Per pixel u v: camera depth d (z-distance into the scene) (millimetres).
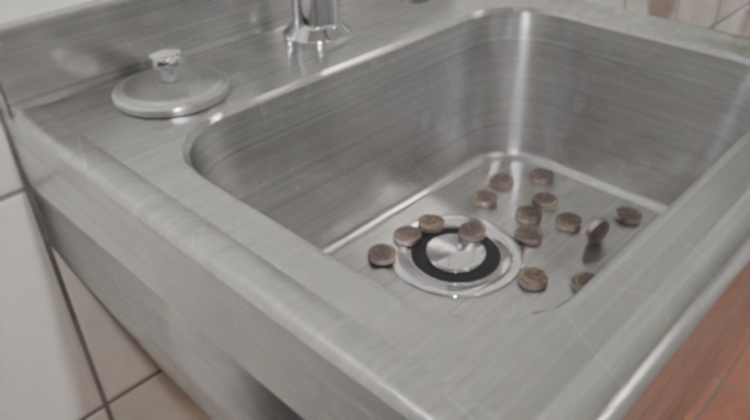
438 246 468
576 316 236
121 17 401
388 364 216
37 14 378
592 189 531
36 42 370
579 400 203
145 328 365
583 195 524
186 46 440
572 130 538
